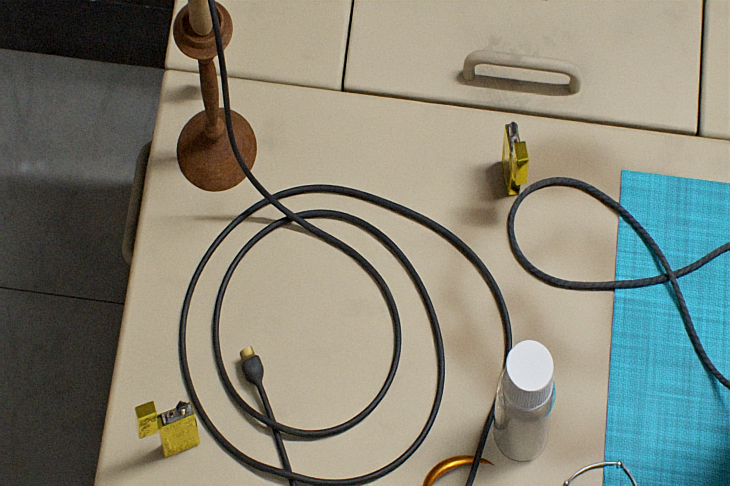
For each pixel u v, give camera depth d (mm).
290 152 1445
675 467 1345
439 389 1365
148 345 1385
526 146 1373
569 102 1462
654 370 1374
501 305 1391
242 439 1357
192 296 1400
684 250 1410
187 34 1317
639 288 1399
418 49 1481
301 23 1489
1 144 2099
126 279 2035
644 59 1476
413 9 1495
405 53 1479
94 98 2120
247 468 1348
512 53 1448
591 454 1351
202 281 1405
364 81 1470
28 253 2047
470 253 1407
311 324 1391
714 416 1360
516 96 1464
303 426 1360
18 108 2116
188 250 1414
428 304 1391
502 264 1409
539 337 1386
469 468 1348
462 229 1420
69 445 1963
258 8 1495
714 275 1402
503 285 1402
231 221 1423
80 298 2027
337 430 1354
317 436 1353
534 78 1470
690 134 1456
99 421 1973
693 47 1480
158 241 1417
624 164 1440
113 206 2069
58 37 2112
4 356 2002
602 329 1388
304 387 1372
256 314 1394
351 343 1385
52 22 2091
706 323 1388
